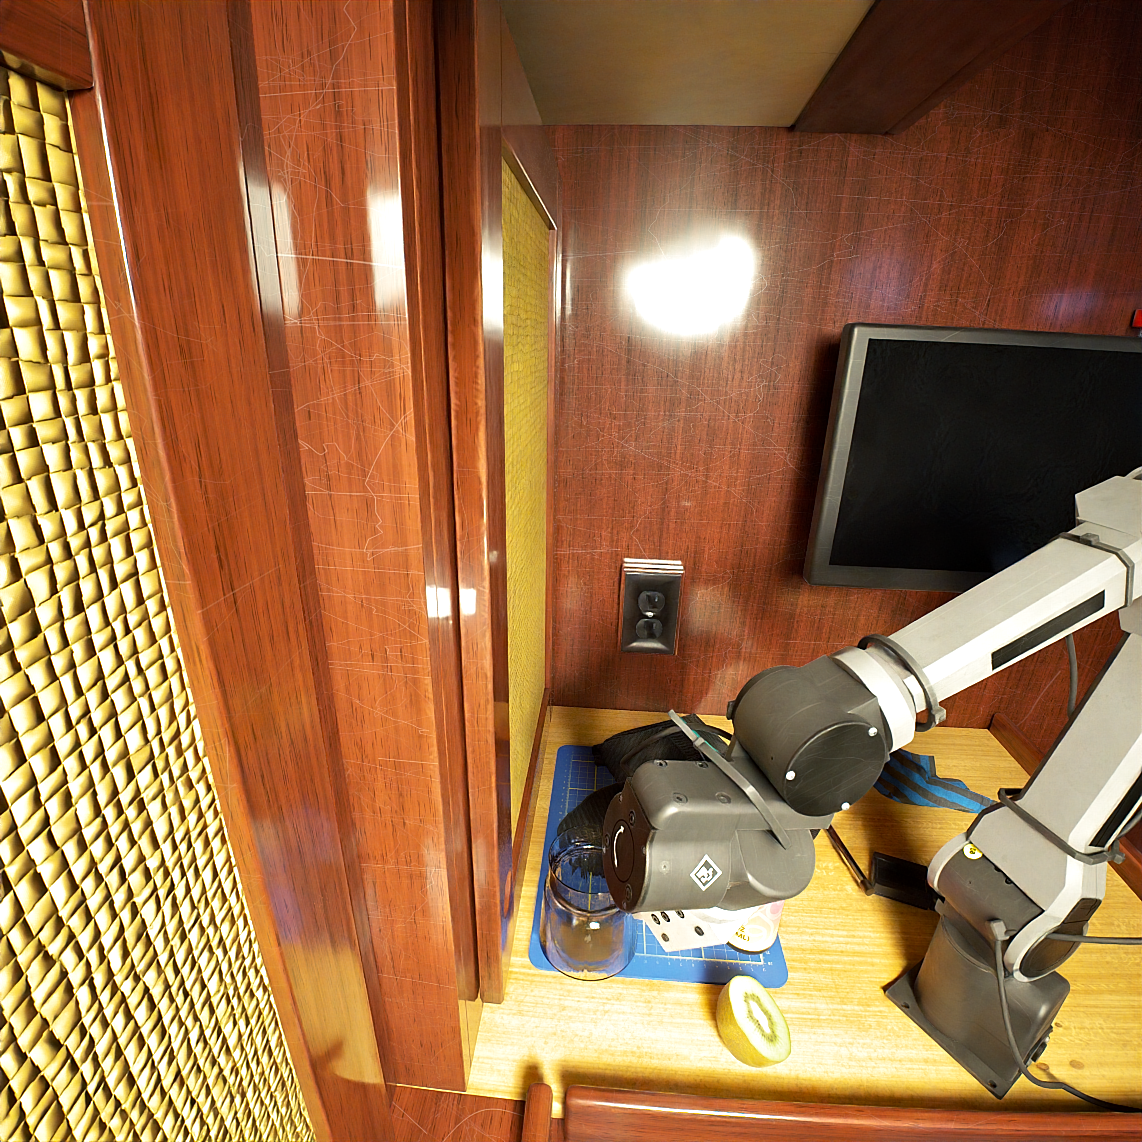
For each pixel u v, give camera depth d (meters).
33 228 0.115
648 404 0.704
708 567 0.770
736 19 0.375
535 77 0.484
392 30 0.195
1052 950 0.380
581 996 0.475
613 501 0.749
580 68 0.463
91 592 0.135
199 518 0.161
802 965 0.500
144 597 0.152
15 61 0.103
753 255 0.639
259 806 0.196
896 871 0.587
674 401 0.701
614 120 0.593
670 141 0.607
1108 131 0.567
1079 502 0.338
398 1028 0.386
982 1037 0.418
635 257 0.649
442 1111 0.397
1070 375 0.552
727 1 0.352
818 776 0.280
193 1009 0.174
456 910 0.357
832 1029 0.450
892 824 0.652
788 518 0.739
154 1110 0.157
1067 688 0.789
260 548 0.191
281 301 0.229
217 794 0.185
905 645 0.308
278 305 0.226
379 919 0.349
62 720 0.128
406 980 0.367
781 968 0.495
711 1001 0.472
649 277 0.656
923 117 0.579
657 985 0.484
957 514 0.608
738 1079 0.418
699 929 0.362
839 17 0.365
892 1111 0.373
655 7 0.363
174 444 0.149
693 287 0.655
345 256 0.222
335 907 0.257
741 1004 0.429
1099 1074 0.412
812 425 0.697
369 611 0.275
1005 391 0.562
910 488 0.603
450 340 0.275
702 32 0.395
